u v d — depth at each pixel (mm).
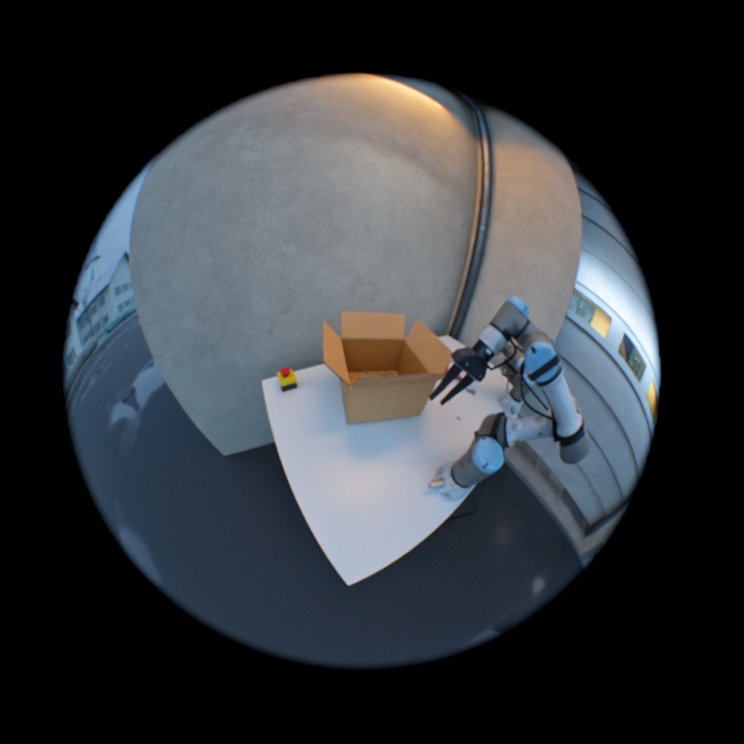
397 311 1036
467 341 1315
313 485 389
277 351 786
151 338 346
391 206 584
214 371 637
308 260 608
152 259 195
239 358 688
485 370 344
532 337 204
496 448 292
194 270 361
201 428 727
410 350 680
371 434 547
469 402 705
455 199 650
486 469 263
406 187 525
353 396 481
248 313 604
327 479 410
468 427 589
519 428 294
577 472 531
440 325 1374
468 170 475
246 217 361
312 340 859
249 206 336
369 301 892
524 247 600
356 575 201
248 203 325
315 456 462
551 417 215
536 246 514
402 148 331
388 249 744
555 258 429
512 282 804
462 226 824
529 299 733
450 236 845
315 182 383
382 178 458
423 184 530
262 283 566
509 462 1076
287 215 439
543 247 470
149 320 308
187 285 373
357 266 733
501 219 629
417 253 834
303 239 538
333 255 645
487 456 278
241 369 722
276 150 196
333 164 342
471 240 936
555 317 591
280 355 807
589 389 534
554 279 505
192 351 521
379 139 272
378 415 562
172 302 360
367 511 347
